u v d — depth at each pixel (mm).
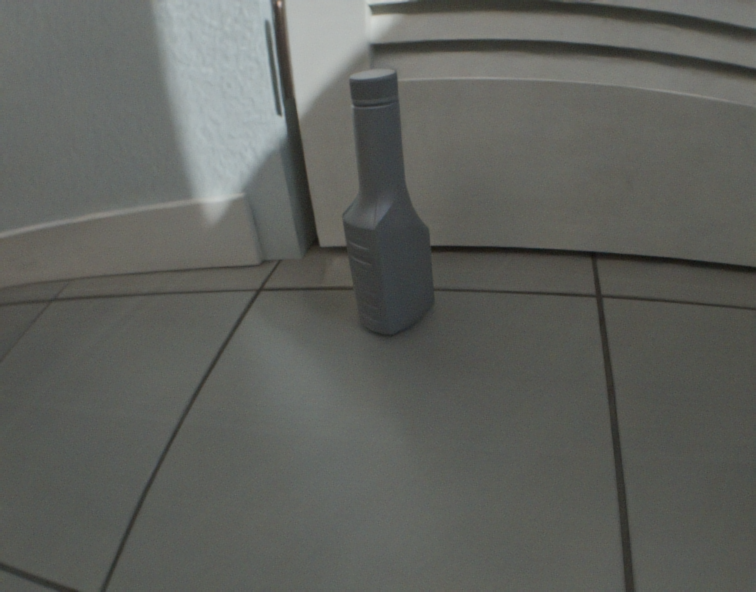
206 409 371
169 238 484
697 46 377
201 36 347
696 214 487
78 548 272
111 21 316
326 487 330
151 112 391
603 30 375
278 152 439
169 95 382
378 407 381
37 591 243
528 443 364
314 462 343
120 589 258
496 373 411
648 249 518
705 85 402
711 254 518
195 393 385
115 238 477
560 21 372
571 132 435
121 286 496
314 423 367
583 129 433
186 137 416
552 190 477
